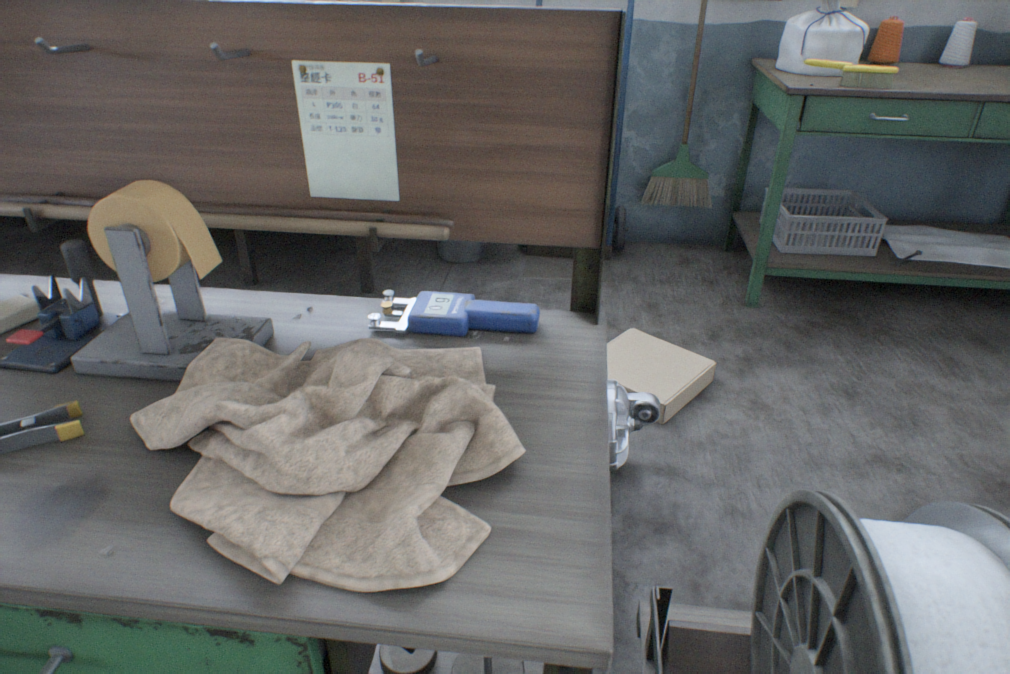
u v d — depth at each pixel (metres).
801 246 2.543
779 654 0.925
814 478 1.749
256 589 0.476
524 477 0.579
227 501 0.516
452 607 0.466
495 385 0.697
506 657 0.453
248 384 0.606
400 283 2.697
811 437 1.894
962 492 1.712
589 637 0.447
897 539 0.758
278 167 0.773
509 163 0.741
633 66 2.739
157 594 0.472
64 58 0.739
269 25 0.697
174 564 0.494
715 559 1.516
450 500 0.554
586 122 0.710
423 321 0.772
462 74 0.700
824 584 0.781
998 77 2.353
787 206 2.791
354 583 0.476
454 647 0.453
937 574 0.705
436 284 2.693
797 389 2.096
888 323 2.467
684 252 3.002
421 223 0.754
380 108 0.727
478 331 0.792
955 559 0.725
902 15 2.545
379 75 0.708
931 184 2.837
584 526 0.531
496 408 0.580
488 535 0.522
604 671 1.281
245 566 0.489
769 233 2.414
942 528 0.813
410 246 3.019
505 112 0.714
